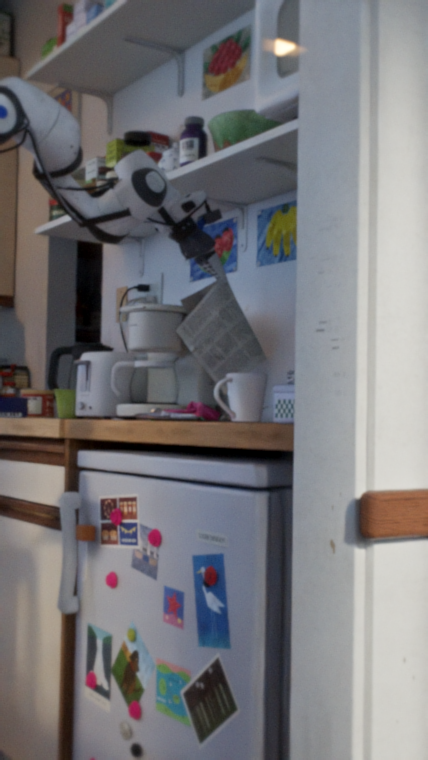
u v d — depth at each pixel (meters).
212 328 2.044
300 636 1.216
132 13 2.478
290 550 1.377
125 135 2.413
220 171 2.105
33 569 2.063
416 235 1.186
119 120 3.058
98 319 4.263
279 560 1.364
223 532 1.405
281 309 2.291
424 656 1.177
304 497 1.220
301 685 1.211
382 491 1.107
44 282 3.529
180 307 2.346
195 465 1.470
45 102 1.706
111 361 2.514
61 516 1.792
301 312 1.239
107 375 2.507
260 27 1.804
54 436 1.947
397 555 1.154
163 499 1.557
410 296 1.178
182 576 1.498
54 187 1.748
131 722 1.620
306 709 1.201
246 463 1.393
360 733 1.133
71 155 1.770
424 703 1.175
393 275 1.161
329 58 1.210
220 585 1.406
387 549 1.144
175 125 2.754
